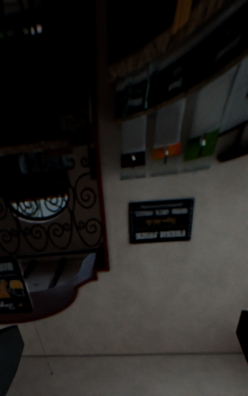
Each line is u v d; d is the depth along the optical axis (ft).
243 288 9.733
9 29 13.435
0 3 7.466
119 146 7.141
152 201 7.987
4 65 13.513
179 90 6.052
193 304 10.487
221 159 6.748
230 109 6.692
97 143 7.081
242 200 7.713
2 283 9.295
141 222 8.485
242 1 5.411
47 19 7.383
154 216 8.302
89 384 11.772
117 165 7.437
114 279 10.094
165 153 6.409
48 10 11.655
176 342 11.962
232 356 11.919
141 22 4.978
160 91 6.063
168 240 8.798
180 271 9.578
